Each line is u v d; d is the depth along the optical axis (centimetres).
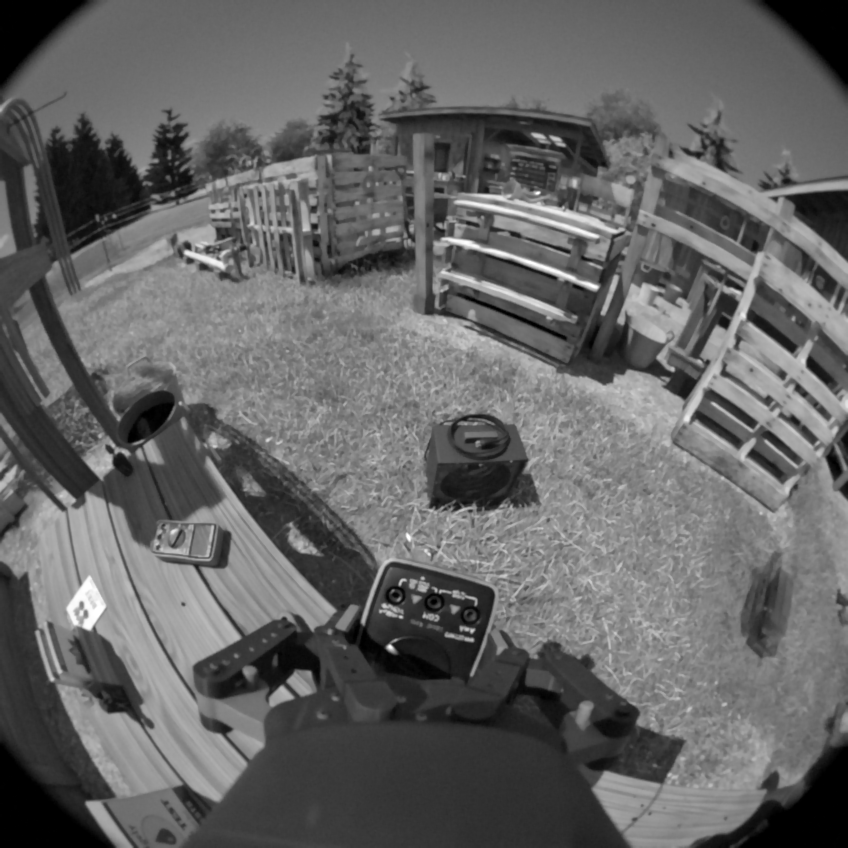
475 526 104.5
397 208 296.9
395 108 1932.0
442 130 661.6
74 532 31.6
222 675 5.5
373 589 13.7
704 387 124.7
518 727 5.5
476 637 12.5
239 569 36.5
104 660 18.0
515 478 105.4
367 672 7.5
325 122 2022.0
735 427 121.9
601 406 156.2
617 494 121.0
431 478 106.7
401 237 330.2
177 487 44.2
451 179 608.4
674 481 123.5
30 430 32.8
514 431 104.5
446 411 148.3
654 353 185.6
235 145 1587.1
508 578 90.9
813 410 80.3
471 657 12.0
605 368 194.4
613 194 528.5
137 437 87.1
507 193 172.9
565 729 5.6
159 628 26.7
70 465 46.1
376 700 5.8
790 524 90.5
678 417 163.3
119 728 11.7
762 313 90.3
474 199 163.0
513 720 5.8
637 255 139.5
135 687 18.4
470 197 163.6
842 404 60.4
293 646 9.6
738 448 124.7
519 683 9.4
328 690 6.7
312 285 262.8
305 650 9.7
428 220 174.0
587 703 6.1
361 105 1973.0
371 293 246.6
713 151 978.3
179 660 24.4
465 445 98.5
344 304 224.8
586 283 139.3
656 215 122.9
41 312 55.7
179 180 3335.6
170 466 47.1
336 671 7.2
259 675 7.1
